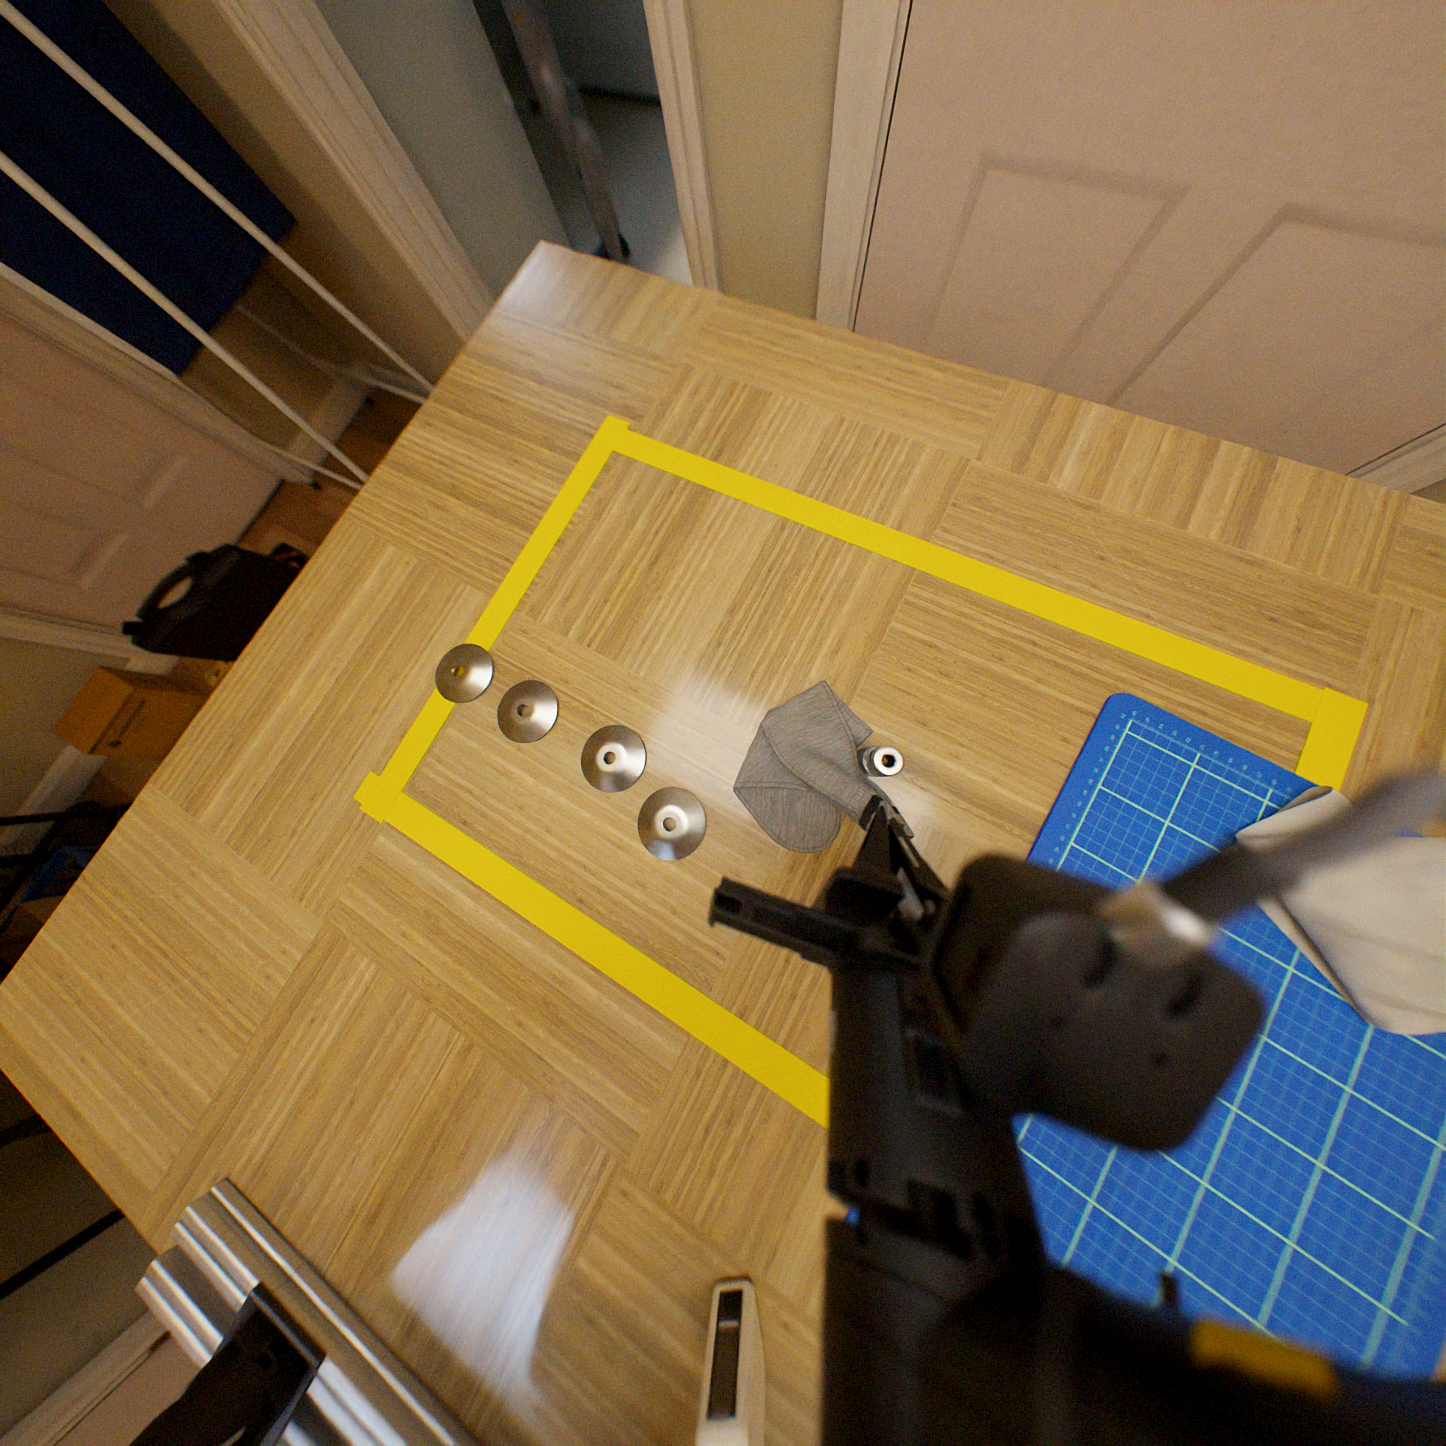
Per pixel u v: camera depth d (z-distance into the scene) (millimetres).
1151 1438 51
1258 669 272
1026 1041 72
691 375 375
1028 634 294
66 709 1198
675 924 280
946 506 321
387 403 1514
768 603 321
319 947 304
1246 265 394
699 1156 251
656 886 286
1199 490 301
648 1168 253
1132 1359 58
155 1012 308
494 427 388
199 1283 256
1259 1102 225
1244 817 253
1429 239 339
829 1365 78
